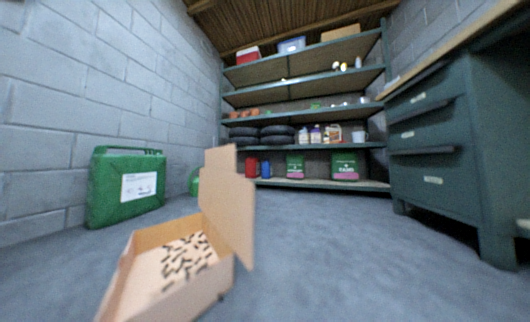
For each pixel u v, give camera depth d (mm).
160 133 1000
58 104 551
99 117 675
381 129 1385
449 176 462
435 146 508
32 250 424
